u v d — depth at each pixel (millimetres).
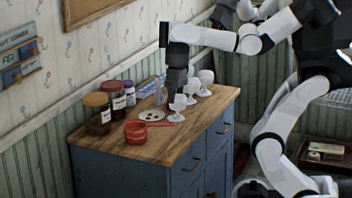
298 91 2167
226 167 2406
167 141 1909
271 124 2274
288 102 2197
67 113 1964
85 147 1951
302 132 3226
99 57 2114
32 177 1832
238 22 3236
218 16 2145
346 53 2670
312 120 3264
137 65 2384
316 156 2915
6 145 1661
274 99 2327
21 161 1763
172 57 1939
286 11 1887
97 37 2077
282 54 3190
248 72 3336
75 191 2089
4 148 1654
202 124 2022
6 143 1659
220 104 2179
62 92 1930
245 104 3430
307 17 1868
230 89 2315
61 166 1982
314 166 2881
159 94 2169
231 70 3383
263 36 1906
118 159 1901
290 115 2252
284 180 2381
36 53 1727
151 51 2448
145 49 2398
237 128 3513
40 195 1884
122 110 2079
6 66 1619
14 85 1687
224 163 2394
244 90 3395
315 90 2158
